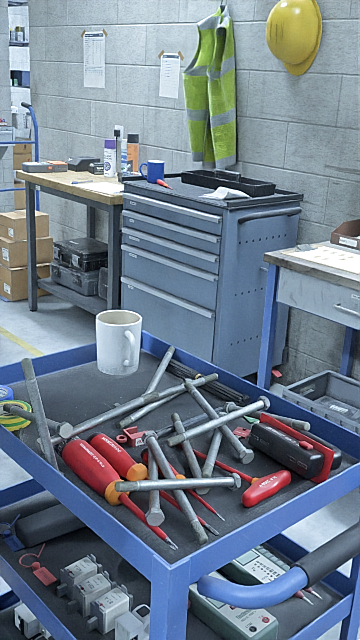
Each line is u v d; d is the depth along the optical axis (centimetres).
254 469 91.5
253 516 81.7
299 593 99.8
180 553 74.7
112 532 75.0
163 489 79.5
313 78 279.5
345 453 96.8
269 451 91.4
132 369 118.5
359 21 259.1
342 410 259.4
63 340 365.2
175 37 335.3
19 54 936.7
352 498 240.2
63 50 409.0
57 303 421.7
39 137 448.3
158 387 113.7
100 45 381.0
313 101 281.7
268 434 91.7
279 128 297.6
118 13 364.3
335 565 71.1
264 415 96.0
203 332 289.0
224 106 307.6
